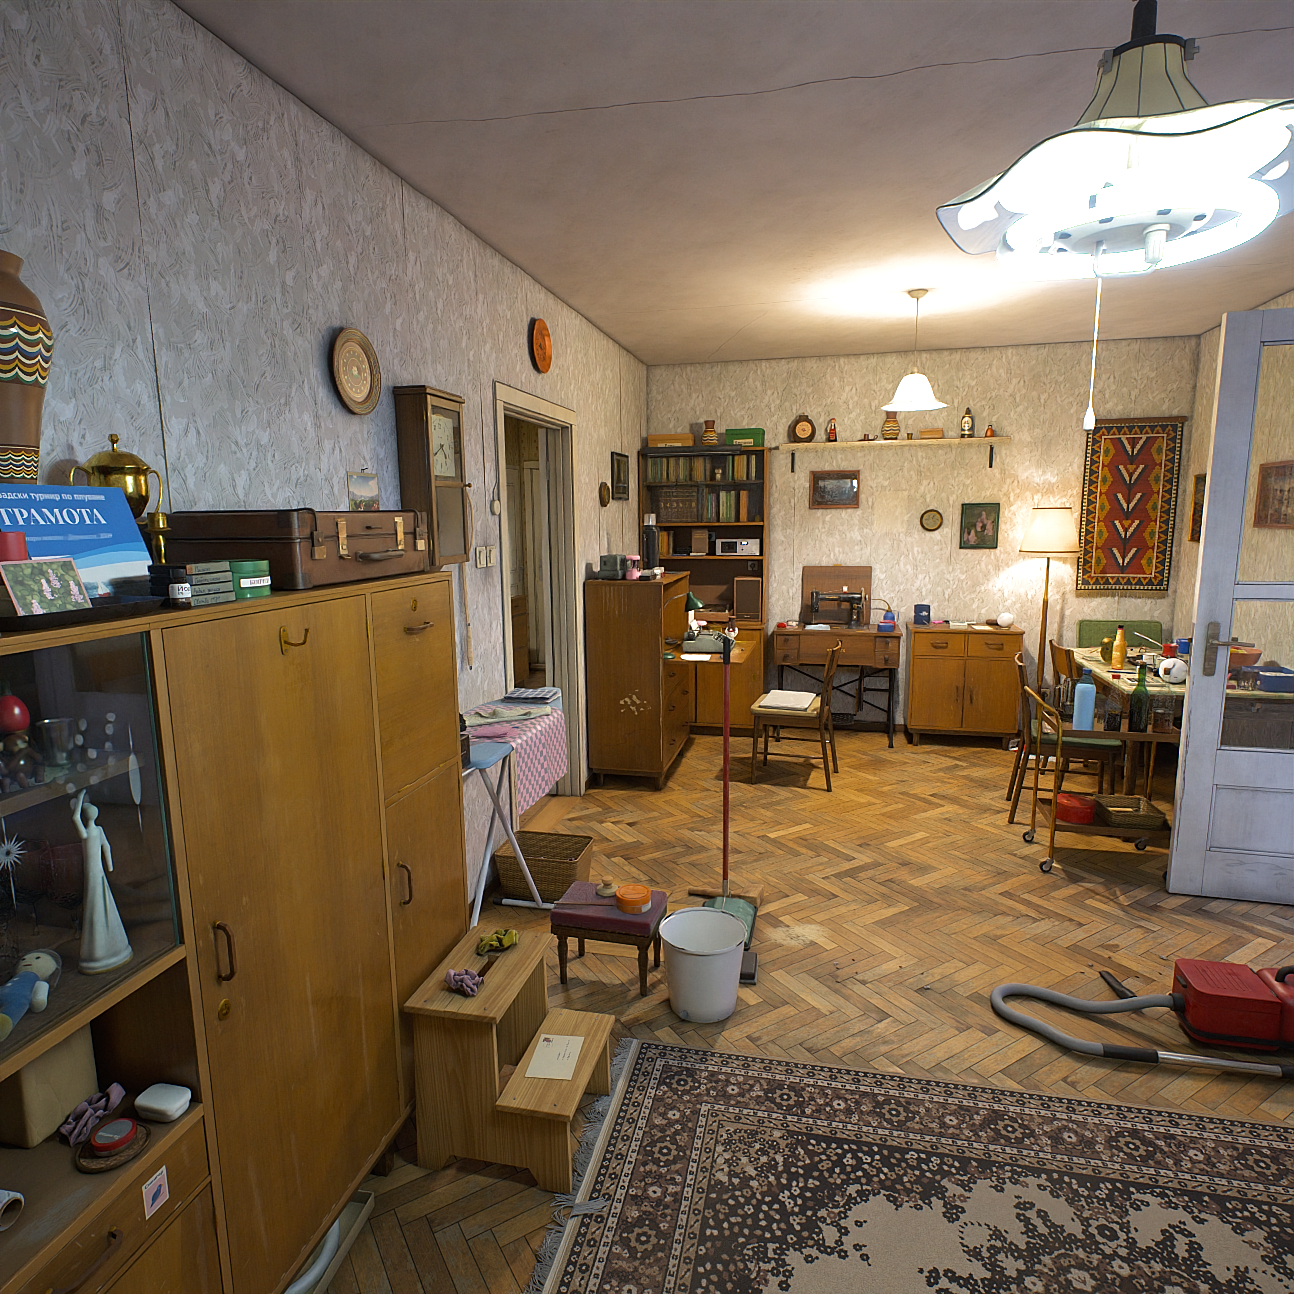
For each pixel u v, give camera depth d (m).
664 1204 1.842
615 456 5.028
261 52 1.863
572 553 4.315
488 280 3.205
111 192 1.553
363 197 2.362
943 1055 2.347
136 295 1.614
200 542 1.590
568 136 2.291
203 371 1.788
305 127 2.102
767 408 5.675
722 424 5.764
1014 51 1.890
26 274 1.397
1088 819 3.550
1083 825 3.470
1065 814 3.570
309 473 2.155
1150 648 5.212
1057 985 2.686
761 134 2.294
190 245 1.744
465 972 1.973
